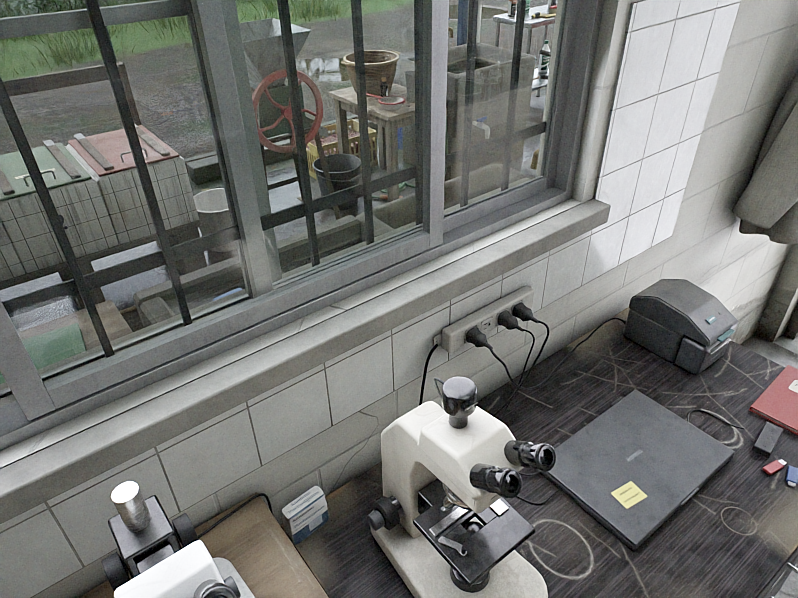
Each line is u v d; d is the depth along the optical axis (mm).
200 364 924
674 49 1279
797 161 1712
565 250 1381
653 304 1456
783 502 1161
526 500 1169
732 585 1031
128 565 735
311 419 1097
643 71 1245
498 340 1391
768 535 1106
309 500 1090
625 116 1281
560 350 1536
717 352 1451
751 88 1596
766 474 1214
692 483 1170
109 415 841
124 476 893
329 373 1070
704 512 1145
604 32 1149
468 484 786
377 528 1019
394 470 1003
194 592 646
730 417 1339
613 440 1260
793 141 1688
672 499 1141
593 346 1546
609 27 1137
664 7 1189
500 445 811
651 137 1386
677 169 1538
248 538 1011
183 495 985
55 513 849
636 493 1153
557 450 1241
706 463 1208
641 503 1135
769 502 1161
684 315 1400
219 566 938
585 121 1256
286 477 1138
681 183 1588
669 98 1356
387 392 1204
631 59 1201
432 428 839
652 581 1038
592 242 1441
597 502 1138
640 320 1505
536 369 1479
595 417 1346
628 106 1270
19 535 830
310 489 1109
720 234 1937
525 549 1090
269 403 1010
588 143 1270
